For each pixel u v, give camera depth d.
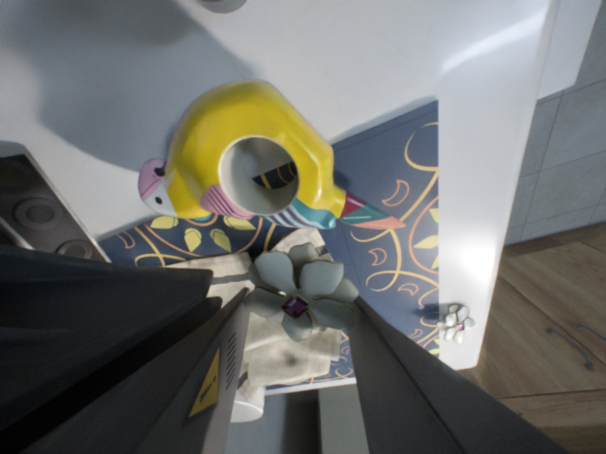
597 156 0.919
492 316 0.888
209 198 0.099
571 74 0.119
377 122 0.118
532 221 1.115
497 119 0.116
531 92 0.110
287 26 0.096
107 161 0.133
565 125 0.851
